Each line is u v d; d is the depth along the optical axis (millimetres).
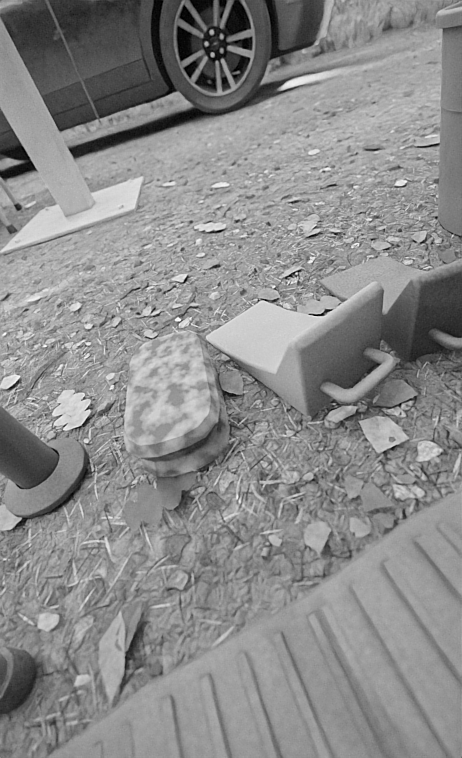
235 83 2285
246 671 172
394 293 390
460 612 150
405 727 144
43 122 1017
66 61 2224
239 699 167
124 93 2348
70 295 691
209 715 164
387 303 366
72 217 1169
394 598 166
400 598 165
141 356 374
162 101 5593
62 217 1210
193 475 304
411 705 146
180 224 842
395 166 749
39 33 2134
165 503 292
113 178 1616
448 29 373
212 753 155
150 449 279
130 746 166
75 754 181
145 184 1310
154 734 164
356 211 635
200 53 2185
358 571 181
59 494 321
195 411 293
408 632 157
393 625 162
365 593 175
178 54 2180
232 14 2106
